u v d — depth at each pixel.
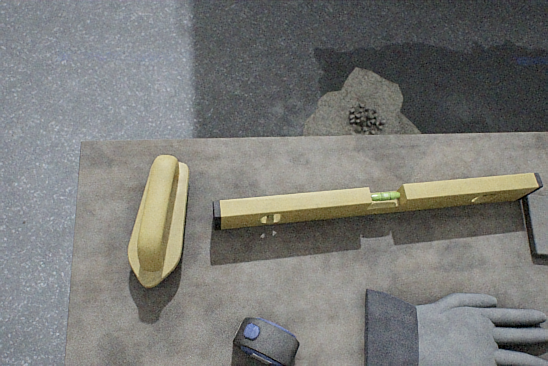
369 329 0.541
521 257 0.618
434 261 0.600
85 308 0.526
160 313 0.534
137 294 0.538
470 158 0.667
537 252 0.609
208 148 0.621
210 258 0.565
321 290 0.567
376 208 0.589
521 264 0.614
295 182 0.618
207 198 0.594
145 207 0.495
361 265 0.586
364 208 0.581
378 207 0.588
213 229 0.579
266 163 0.623
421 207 0.614
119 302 0.533
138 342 0.519
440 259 0.602
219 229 0.578
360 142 0.654
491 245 0.619
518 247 0.623
